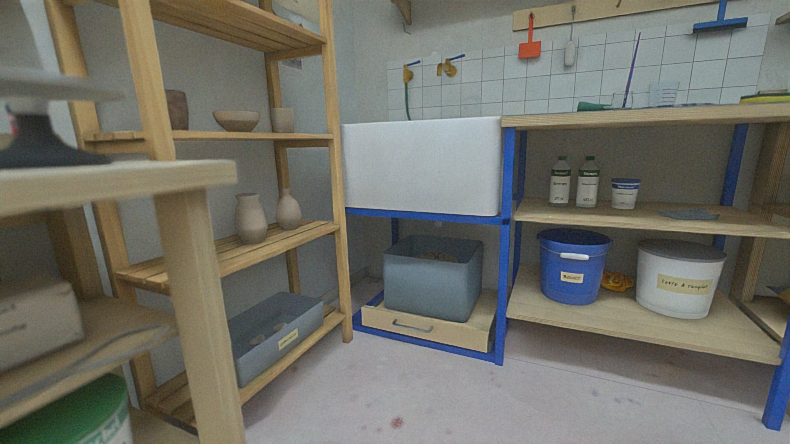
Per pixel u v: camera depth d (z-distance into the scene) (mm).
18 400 445
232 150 1178
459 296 1401
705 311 1129
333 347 1394
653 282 1168
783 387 922
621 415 1018
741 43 1208
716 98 1267
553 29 1442
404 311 1528
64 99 493
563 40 1421
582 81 1426
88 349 556
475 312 1516
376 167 1271
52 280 564
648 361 1261
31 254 736
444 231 1848
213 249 568
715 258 1073
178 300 589
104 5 821
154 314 668
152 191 438
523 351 1339
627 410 1036
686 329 1073
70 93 460
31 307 517
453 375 1210
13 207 325
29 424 530
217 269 578
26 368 510
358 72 1848
